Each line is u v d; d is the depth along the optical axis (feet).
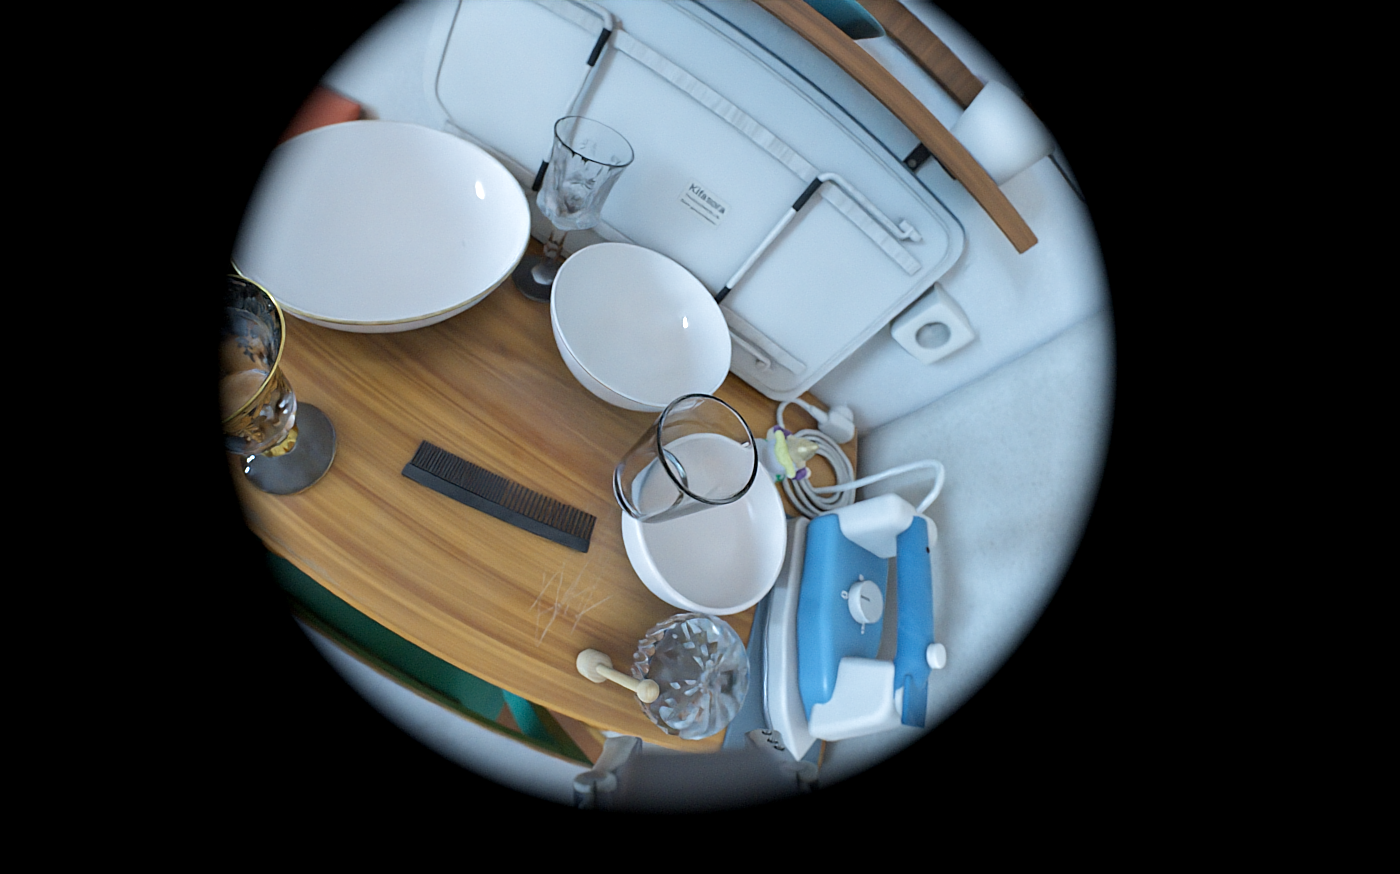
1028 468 1.032
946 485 1.298
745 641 1.051
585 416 1.186
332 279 0.914
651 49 0.950
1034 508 0.944
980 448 1.247
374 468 0.824
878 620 1.016
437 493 0.874
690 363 1.322
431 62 1.082
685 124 1.071
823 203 1.110
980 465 1.209
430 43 1.041
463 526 0.868
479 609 0.791
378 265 1.033
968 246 1.128
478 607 0.793
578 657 0.828
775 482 1.340
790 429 1.611
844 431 1.624
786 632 1.009
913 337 1.284
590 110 1.102
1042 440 1.032
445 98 1.154
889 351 1.541
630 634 0.922
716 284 1.360
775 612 1.078
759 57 0.915
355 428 0.841
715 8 0.918
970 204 1.038
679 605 0.885
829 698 0.829
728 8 0.908
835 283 1.248
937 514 1.261
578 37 0.974
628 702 0.826
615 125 1.115
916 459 1.503
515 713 1.538
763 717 0.931
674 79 0.987
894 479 1.550
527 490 0.981
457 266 1.132
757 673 0.998
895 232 1.063
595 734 2.162
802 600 1.046
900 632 0.813
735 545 1.173
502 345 1.164
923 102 0.903
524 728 1.343
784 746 0.315
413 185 1.137
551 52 1.013
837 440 1.681
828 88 0.978
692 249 1.304
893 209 1.061
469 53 1.048
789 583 1.107
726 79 0.970
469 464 0.939
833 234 1.156
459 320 1.130
